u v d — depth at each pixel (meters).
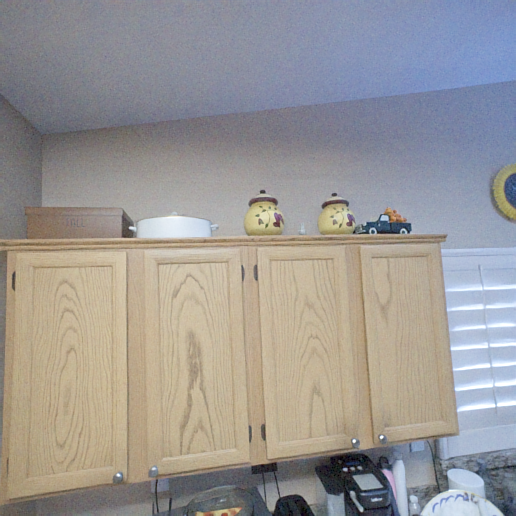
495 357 1.553
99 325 0.983
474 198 1.650
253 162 1.454
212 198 1.405
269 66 1.199
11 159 1.089
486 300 1.575
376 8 1.042
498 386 1.532
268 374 1.052
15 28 0.846
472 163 1.668
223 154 1.433
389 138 1.593
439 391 1.167
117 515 1.223
